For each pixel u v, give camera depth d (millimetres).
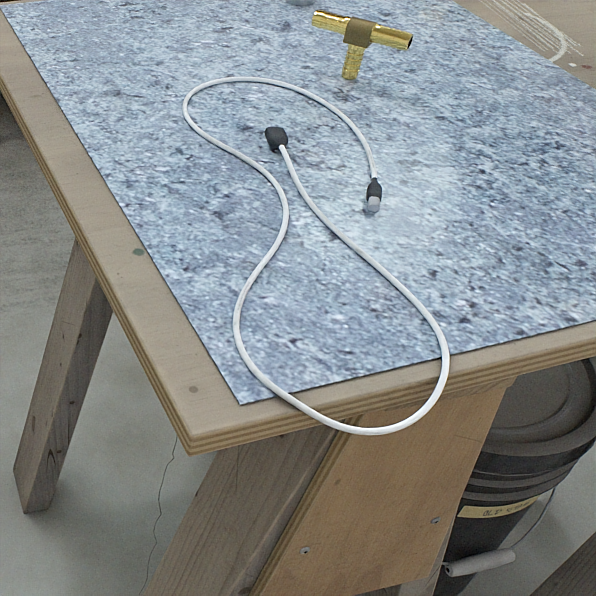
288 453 568
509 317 461
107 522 1220
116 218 531
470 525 963
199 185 557
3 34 736
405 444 530
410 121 623
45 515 1229
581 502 1252
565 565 1024
